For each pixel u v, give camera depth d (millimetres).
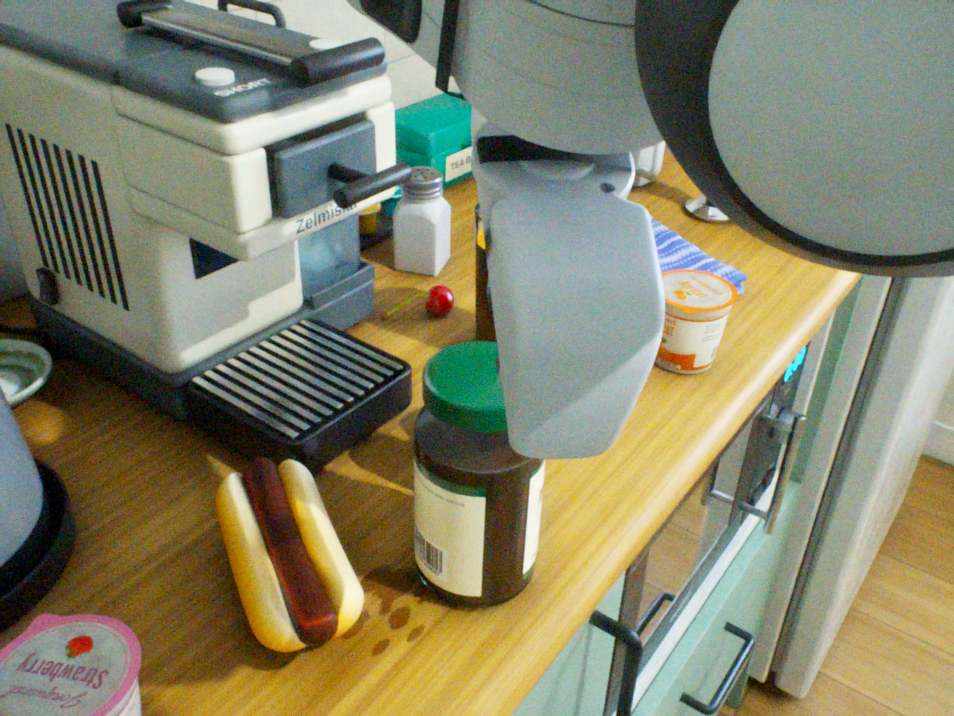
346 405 697
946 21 141
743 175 173
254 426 624
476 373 492
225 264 659
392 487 639
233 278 672
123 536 595
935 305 1105
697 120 172
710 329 736
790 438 999
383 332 808
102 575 567
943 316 1137
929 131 150
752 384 758
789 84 156
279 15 676
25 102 615
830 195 165
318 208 572
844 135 156
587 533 606
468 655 523
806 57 152
